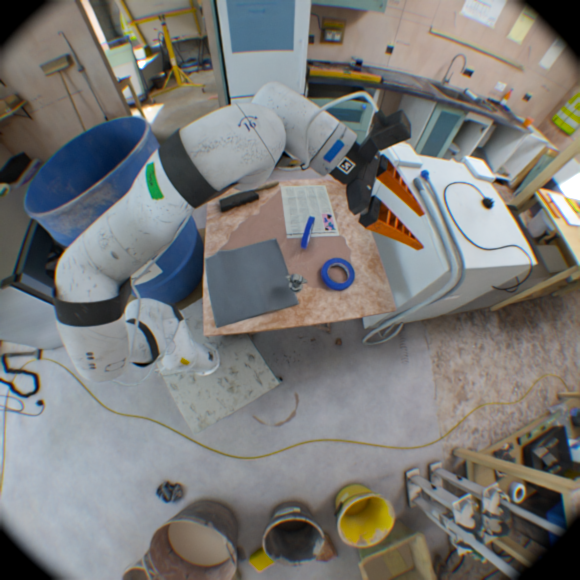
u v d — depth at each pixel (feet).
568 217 2.851
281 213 3.042
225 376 2.618
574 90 3.783
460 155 6.478
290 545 2.636
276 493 3.391
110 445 3.525
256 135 0.561
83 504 2.847
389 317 3.290
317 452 3.758
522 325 4.762
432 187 2.341
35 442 3.241
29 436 3.271
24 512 2.459
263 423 3.989
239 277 2.652
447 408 4.009
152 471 3.408
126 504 3.014
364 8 2.951
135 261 0.750
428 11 3.208
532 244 3.205
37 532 2.327
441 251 2.035
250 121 0.545
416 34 3.828
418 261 2.474
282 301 2.545
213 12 2.533
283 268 2.707
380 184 3.152
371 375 4.380
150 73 10.167
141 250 0.729
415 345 4.620
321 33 4.056
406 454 3.659
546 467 2.598
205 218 5.885
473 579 2.204
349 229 2.965
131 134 2.033
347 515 3.121
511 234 2.220
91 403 3.856
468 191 2.483
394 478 3.457
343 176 0.877
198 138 0.531
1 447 2.996
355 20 3.699
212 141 0.539
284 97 0.681
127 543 2.626
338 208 3.110
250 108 0.545
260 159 0.601
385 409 4.084
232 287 2.596
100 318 0.613
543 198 3.045
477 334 4.691
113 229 0.651
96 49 3.343
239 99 4.290
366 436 3.869
